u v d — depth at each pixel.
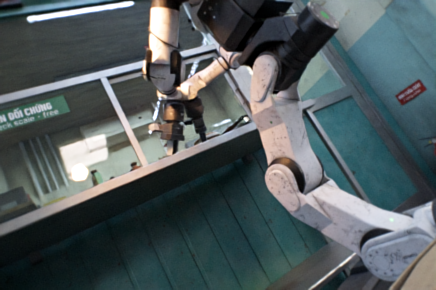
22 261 1.308
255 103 1.043
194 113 1.501
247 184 1.770
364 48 2.389
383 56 2.291
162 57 1.016
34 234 1.072
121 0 2.049
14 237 0.991
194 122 1.516
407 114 2.286
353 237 0.928
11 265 1.291
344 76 2.408
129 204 1.403
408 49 2.135
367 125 2.287
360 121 2.282
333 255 1.431
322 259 1.469
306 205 0.975
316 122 1.508
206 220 1.619
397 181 2.156
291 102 1.070
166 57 1.018
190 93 1.452
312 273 1.340
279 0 0.987
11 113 1.541
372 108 2.344
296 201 0.984
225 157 1.560
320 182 1.096
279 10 1.031
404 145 2.291
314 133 2.103
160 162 1.162
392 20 2.158
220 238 1.603
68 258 1.363
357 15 2.349
